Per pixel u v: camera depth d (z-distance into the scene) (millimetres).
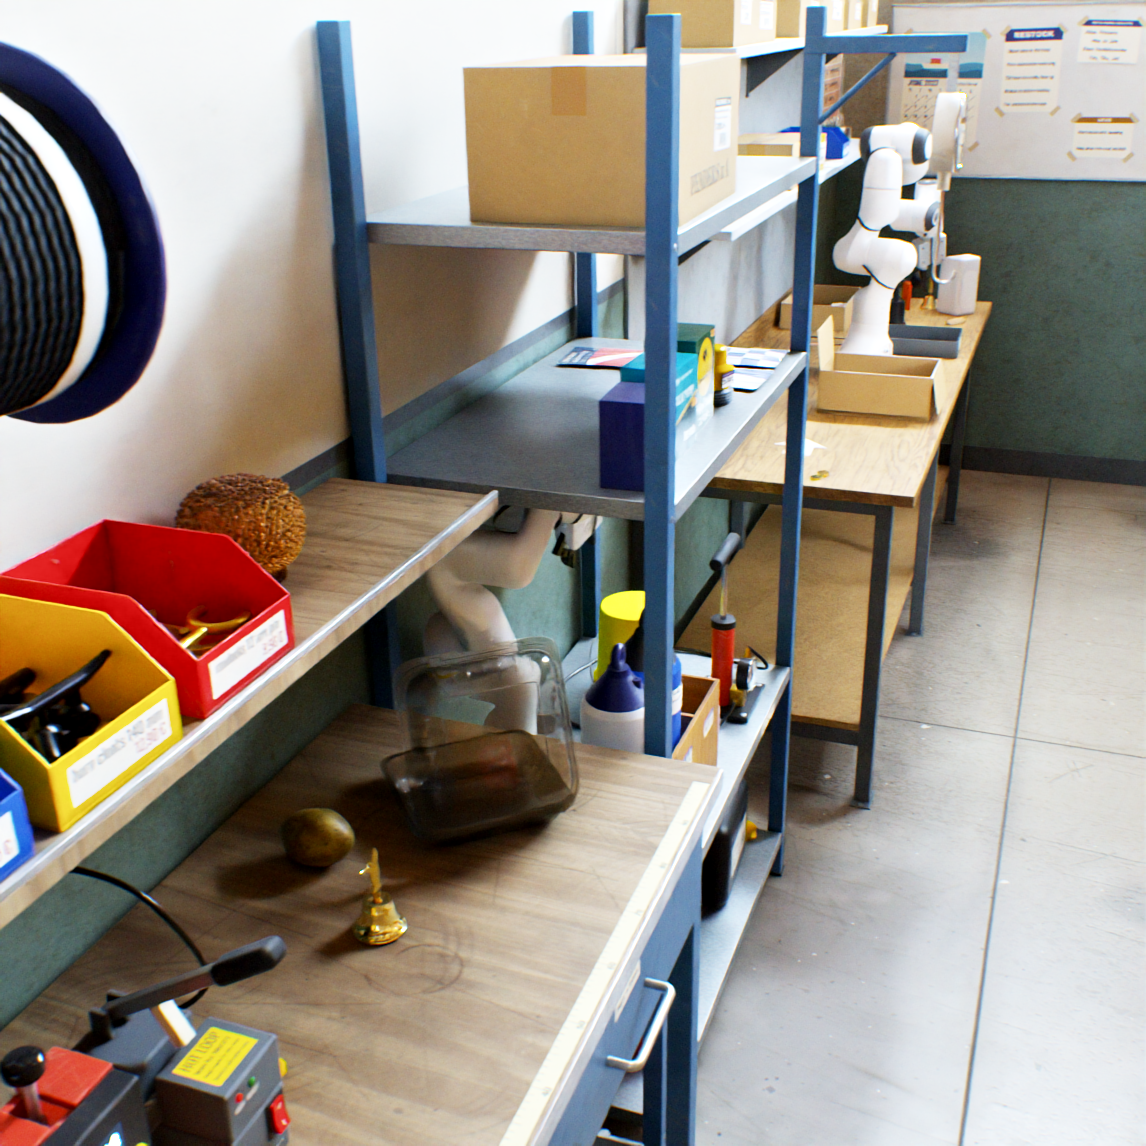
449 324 2244
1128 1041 2612
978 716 3798
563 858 1685
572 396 2373
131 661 1229
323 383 1886
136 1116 1071
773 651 3715
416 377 2154
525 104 1752
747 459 3286
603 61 1811
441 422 2261
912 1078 2534
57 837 1100
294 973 1494
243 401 1707
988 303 4882
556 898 1610
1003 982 2775
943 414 3604
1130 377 5391
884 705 3868
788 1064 2574
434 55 2077
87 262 965
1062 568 4760
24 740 1155
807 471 3194
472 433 2180
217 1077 1167
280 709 1884
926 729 3737
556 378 2489
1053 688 3942
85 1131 1016
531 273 2553
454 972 1490
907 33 5203
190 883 1653
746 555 4360
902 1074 2544
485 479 1968
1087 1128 2414
